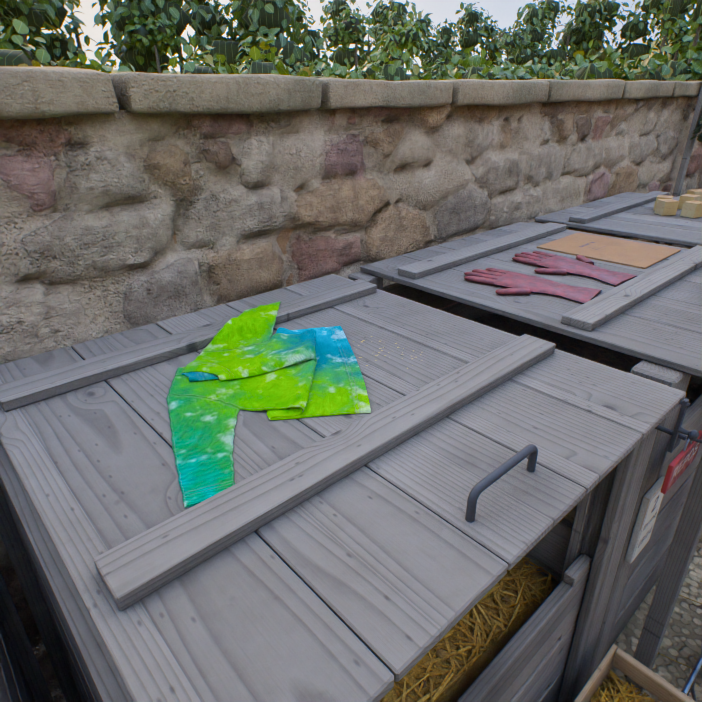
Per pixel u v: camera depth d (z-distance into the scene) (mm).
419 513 558
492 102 1635
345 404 752
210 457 644
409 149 1510
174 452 656
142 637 435
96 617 452
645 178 2720
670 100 2602
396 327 1013
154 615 453
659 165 2822
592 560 962
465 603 460
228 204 1183
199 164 1120
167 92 985
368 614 451
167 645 428
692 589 1555
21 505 682
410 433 677
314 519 552
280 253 1348
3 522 918
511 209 1971
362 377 825
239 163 1170
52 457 654
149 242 1090
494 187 1859
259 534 537
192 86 1011
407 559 503
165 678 404
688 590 1552
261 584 479
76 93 891
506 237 1577
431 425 708
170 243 1145
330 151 1324
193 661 416
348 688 396
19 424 722
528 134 1893
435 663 827
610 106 2229
